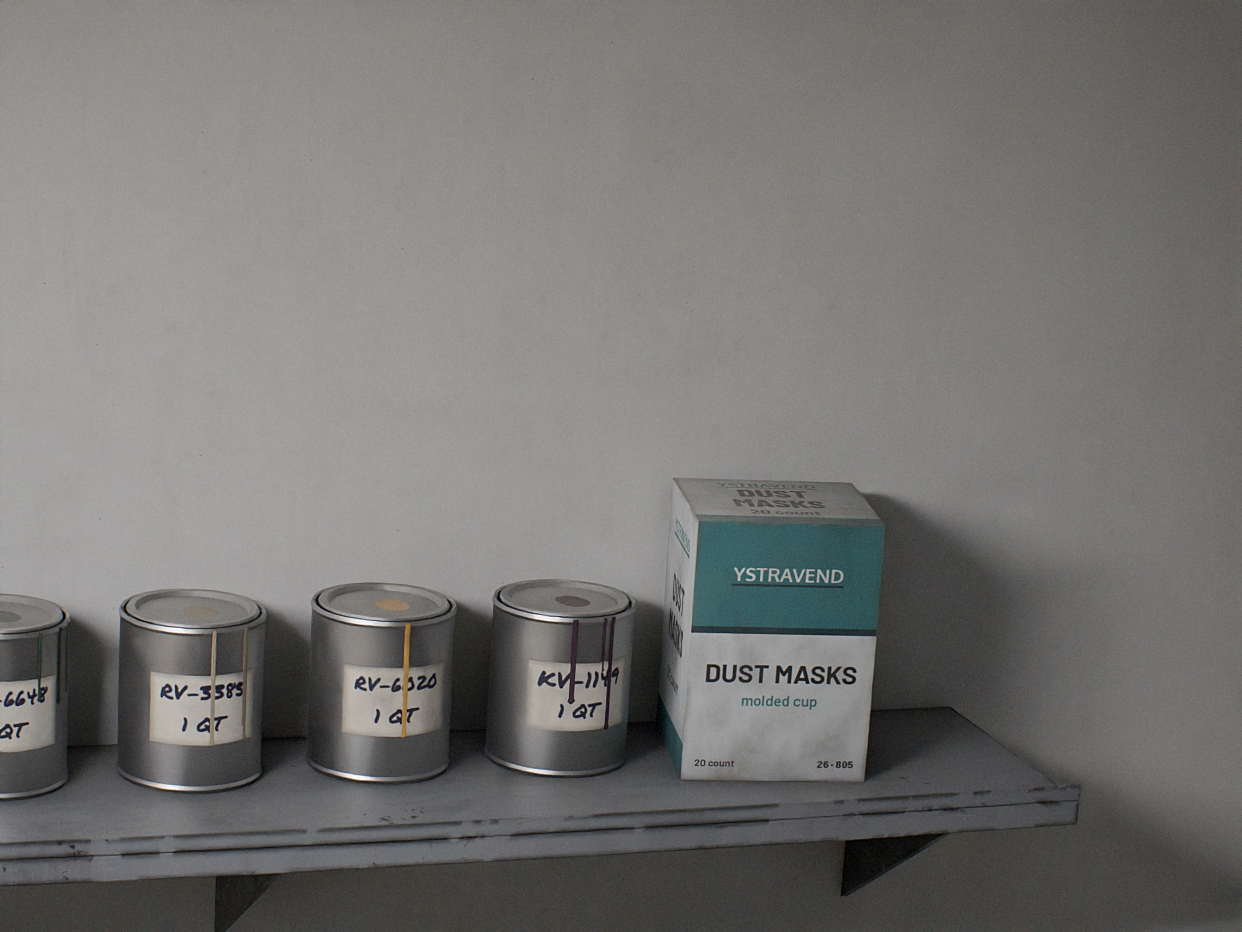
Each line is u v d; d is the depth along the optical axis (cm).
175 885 262.6
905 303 270.6
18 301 247.7
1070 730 285.0
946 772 263.5
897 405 272.5
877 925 283.6
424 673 252.2
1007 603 280.1
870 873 275.6
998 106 269.1
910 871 283.3
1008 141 270.1
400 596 257.3
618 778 257.7
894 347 271.2
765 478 270.4
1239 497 284.9
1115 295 276.5
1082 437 278.7
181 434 254.2
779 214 265.3
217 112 249.2
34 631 242.5
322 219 253.7
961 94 267.9
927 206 269.2
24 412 249.9
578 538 266.5
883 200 267.9
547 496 264.8
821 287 268.0
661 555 269.1
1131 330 277.8
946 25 266.0
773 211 265.1
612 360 263.8
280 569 259.2
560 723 255.8
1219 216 277.9
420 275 257.2
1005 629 280.6
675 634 262.3
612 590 261.5
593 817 245.8
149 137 248.0
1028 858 286.7
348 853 240.3
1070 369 276.8
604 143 259.4
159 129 248.1
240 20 248.0
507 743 257.8
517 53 255.4
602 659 255.6
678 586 261.6
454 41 253.6
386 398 258.7
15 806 242.8
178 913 263.3
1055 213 273.0
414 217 255.9
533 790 253.8
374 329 257.1
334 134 252.4
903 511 275.0
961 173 269.5
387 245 255.8
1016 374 275.3
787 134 264.0
